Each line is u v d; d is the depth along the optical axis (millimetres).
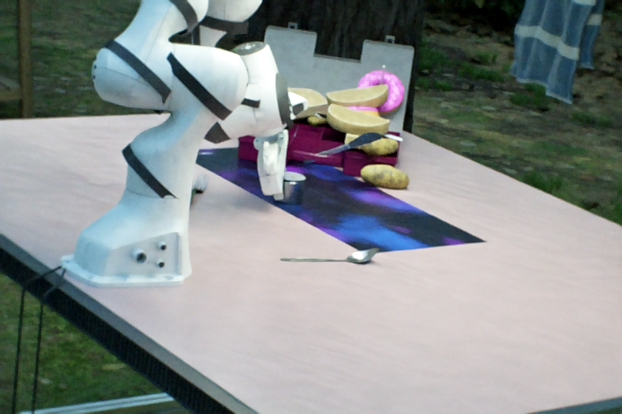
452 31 10764
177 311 2948
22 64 7131
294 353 2834
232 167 3825
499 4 10746
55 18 9718
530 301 3223
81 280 3025
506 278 3334
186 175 3062
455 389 2773
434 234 3543
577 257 3516
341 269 3263
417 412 2666
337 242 3415
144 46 2996
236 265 3211
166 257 3070
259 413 2593
